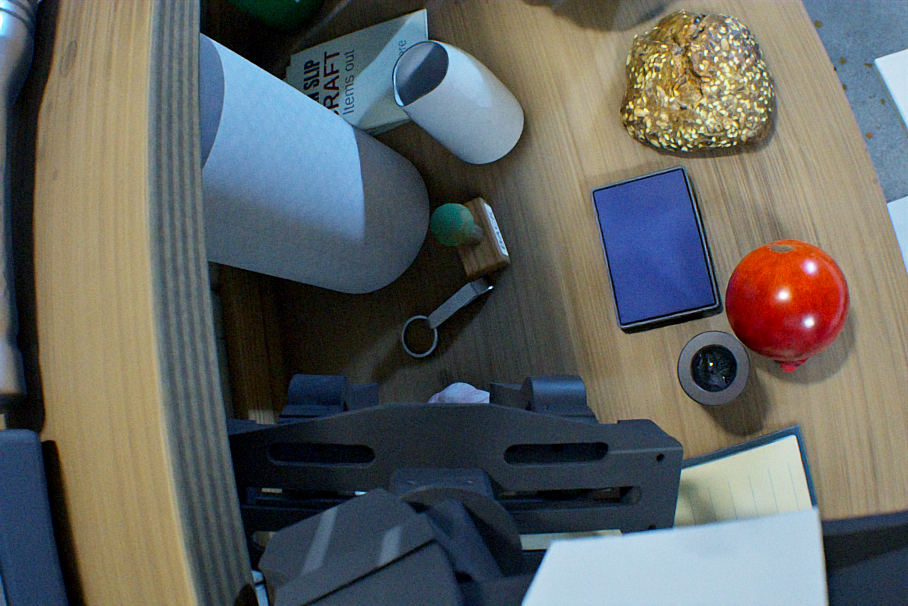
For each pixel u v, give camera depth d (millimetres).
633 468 187
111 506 144
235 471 184
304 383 225
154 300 145
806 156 385
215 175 306
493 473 186
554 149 465
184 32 174
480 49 501
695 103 388
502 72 491
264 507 187
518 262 467
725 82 376
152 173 153
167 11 168
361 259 452
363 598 95
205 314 160
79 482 151
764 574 64
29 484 145
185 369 148
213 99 301
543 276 458
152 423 139
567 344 445
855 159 369
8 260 166
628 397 422
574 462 188
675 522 385
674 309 404
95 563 146
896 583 58
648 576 73
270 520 187
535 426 185
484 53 499
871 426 347
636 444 186
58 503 156
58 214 169
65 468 155
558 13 475
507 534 152
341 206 400
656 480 188
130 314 147
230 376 499
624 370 426
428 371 488
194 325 155
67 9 190
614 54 452
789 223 387
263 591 458
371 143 444
